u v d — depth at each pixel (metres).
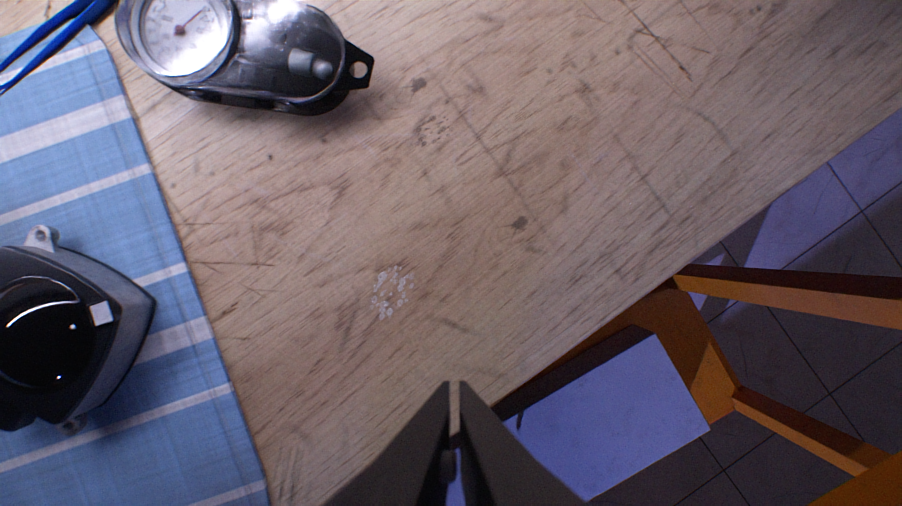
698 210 0.283
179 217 0.282
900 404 1.155
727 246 1.144
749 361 1.151
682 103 0.281
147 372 0.280
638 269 0.284
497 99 0.281
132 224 0.278
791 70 0.281
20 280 0.245
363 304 0.284
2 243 0.278
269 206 0.282
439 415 0.102
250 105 0.273
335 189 0.282
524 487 0.077
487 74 0.280
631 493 1.159
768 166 0.282
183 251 0.282
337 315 0.284
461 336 0.284
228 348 0.284
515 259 0.283
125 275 0.278
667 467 1.158
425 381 0.285
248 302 0.284
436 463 0.092
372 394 0.285
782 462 1.158
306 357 0.285
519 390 0.926
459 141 0.281
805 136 0.282
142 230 0.278
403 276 0.283
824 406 1.154
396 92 0.281
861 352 1.151
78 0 0.269
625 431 0.831
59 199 0.278
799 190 1.140
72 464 0.282
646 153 0.282
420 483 0.079
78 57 0.276
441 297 0.284
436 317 0.284
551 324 0.284
